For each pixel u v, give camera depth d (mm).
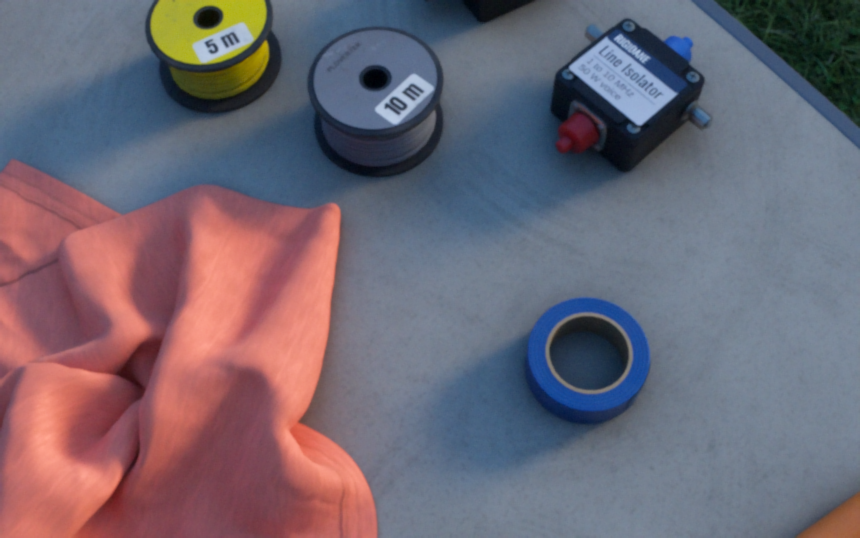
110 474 478
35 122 603
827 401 521
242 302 536
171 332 503
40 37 630
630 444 514
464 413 523
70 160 591
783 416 519
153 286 550
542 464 511
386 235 566
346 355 537
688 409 521
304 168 585
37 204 576
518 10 630
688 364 532
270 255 556
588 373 531
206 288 523
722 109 598
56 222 570
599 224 567
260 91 605
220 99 603
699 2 631
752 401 522
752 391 525
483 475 509
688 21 626
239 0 586
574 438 516
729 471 507
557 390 507
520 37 622
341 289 553
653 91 561
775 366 530
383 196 576
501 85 607
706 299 547
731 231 564
